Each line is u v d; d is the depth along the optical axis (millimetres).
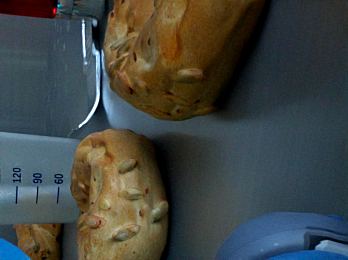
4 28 598
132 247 251
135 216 250
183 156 245
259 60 185
